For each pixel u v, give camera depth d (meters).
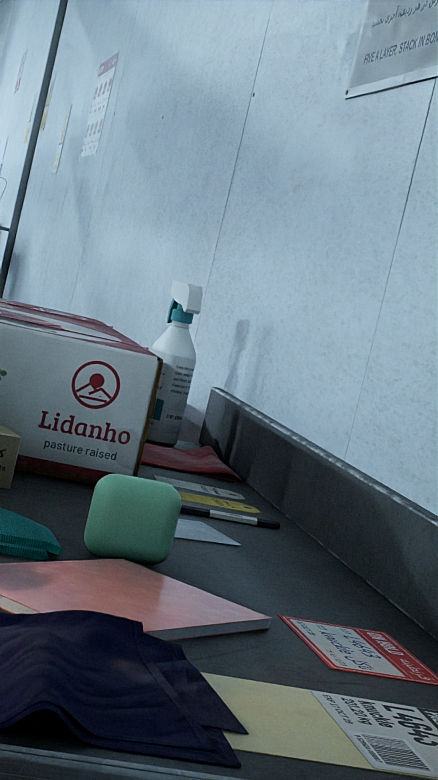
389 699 1.068
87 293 4.305
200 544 1.505
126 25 4.757
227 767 0.839
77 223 4.931
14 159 8.954
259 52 2.670
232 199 2.632
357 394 1.731
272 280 2.232
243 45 2.826
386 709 1.035
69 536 1.392
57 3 8.140
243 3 2.915
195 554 1.446
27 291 6.213
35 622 1.022
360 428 1.694
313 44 2.293
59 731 0.834
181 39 3.586
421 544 1.379
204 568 1.388
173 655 1.042
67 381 1.687
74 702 0.858
